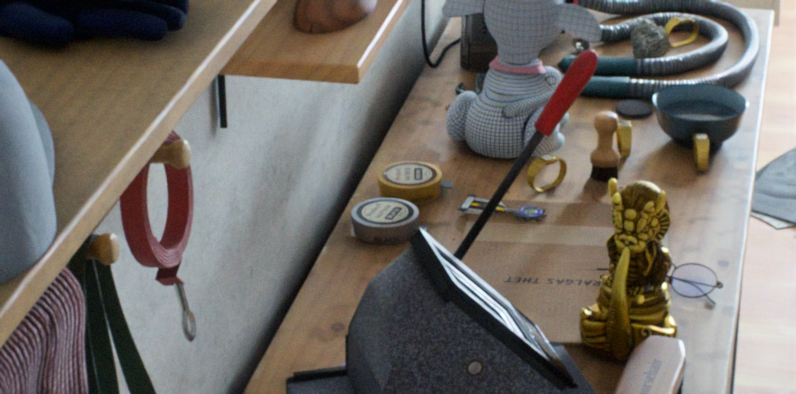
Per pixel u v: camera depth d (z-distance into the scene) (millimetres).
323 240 2338
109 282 1421
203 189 1848
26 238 945
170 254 1542
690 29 2864
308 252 2270
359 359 1884
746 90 2666
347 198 2444
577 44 2786
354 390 1911
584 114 2593
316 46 1734
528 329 1905
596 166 2393
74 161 1063
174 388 1807
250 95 1979
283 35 1760
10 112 952
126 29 1212
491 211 1931
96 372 1479
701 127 2446
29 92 1154
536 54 2471
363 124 2499
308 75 1704
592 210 2320
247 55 1716
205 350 1896
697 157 2455
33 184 954
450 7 2512
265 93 2033
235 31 1250
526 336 1879
